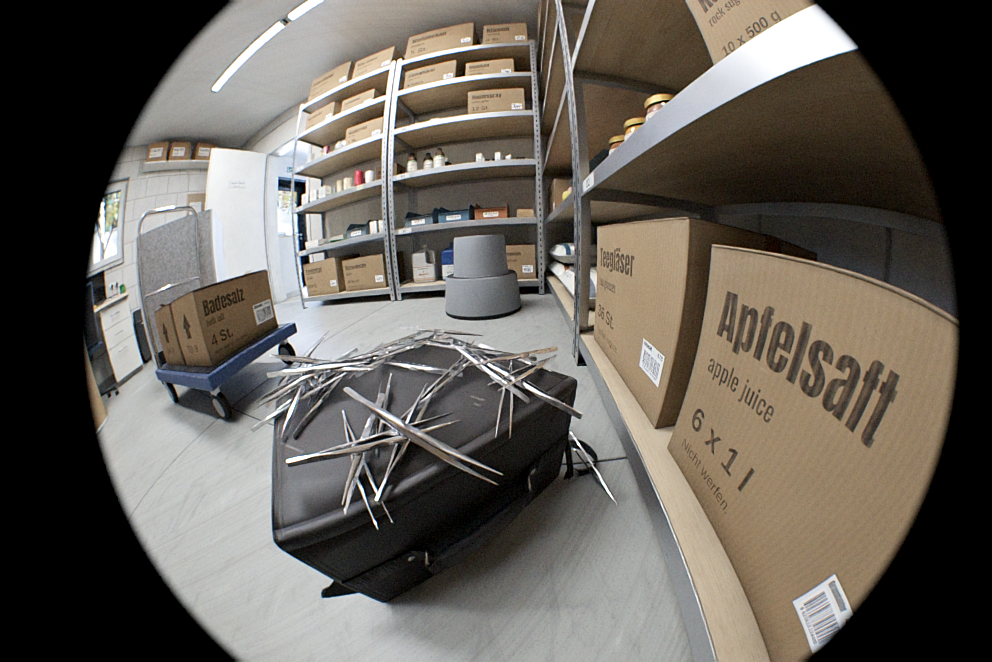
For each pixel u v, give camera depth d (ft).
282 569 0.421
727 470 0.548
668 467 0.857
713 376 0.693
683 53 0.925
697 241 0.797
